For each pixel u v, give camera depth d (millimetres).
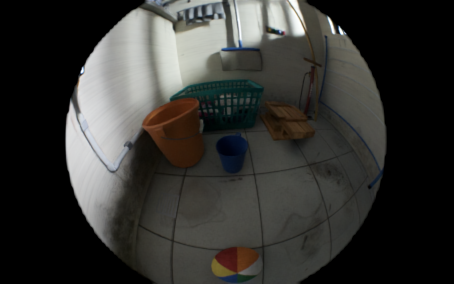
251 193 340
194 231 234
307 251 94
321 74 584
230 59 629
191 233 227
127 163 263
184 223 255
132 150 300
